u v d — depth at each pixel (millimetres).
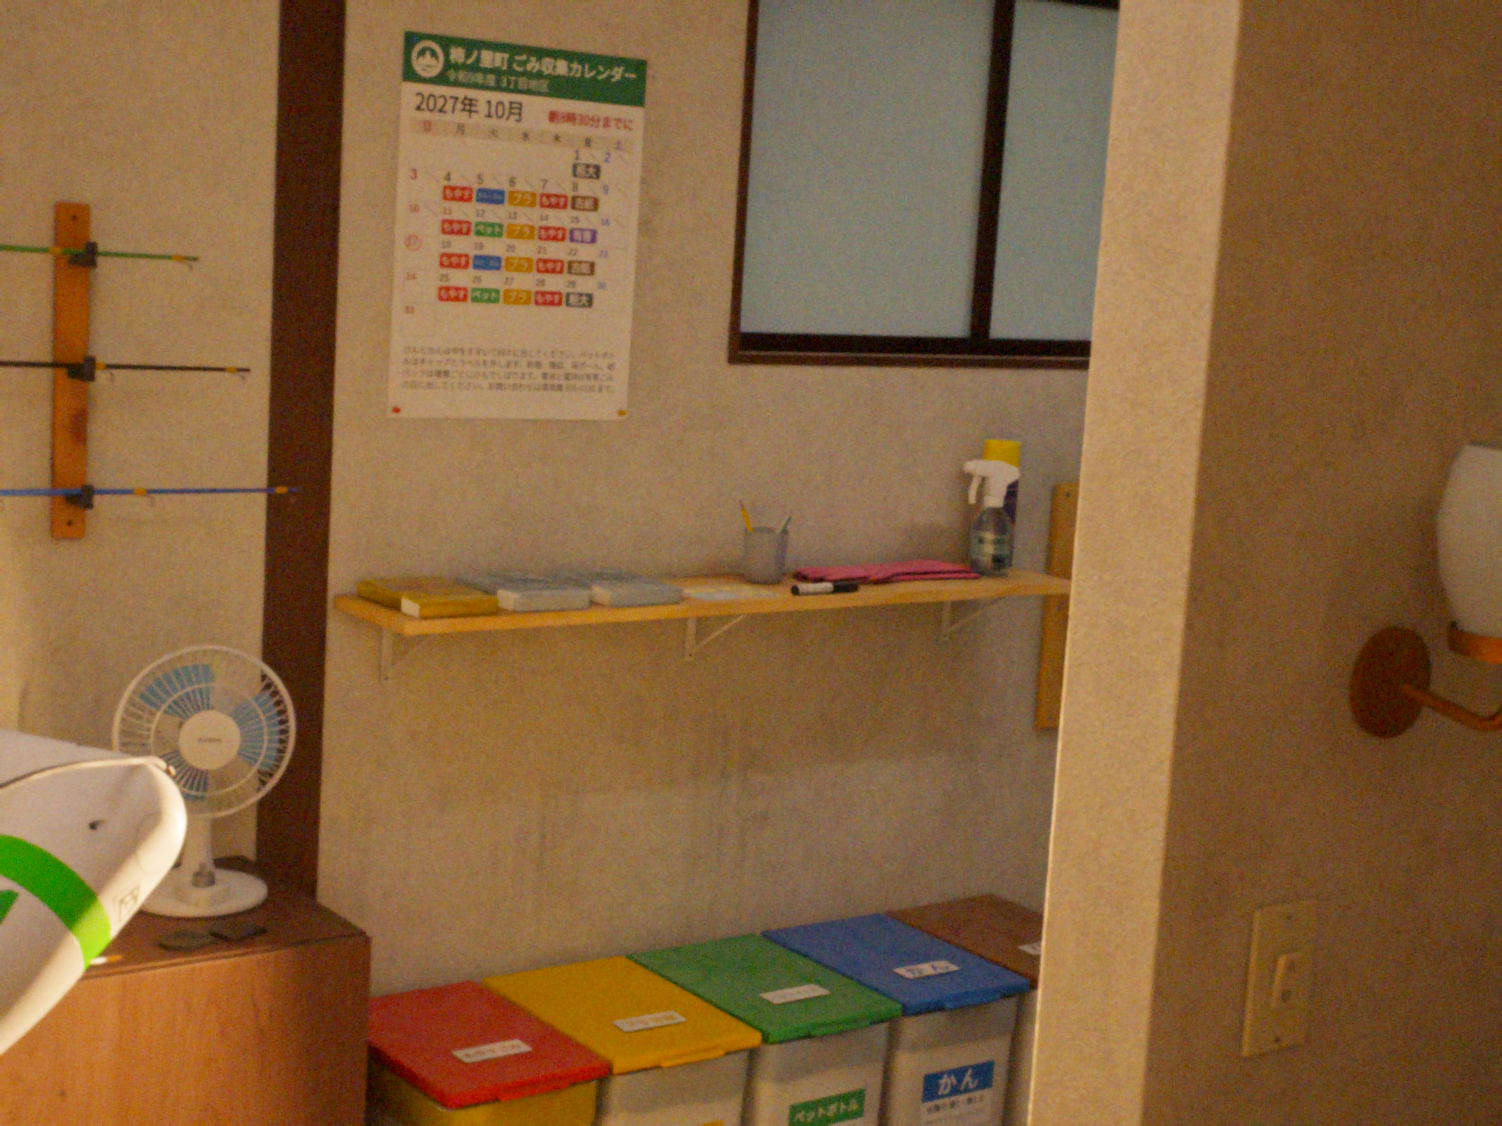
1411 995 1921
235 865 3308
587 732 3690
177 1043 2889
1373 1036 1899
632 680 3726
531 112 3454
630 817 3767
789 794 3958
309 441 3320
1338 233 1721
